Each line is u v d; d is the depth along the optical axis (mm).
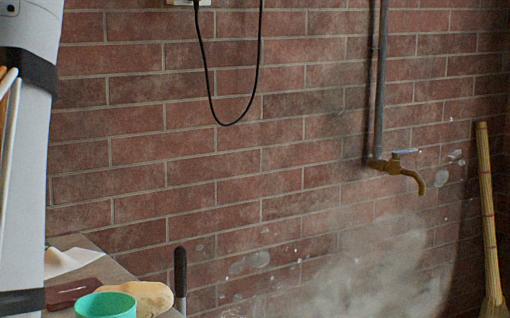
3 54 404
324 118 1696
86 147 1362
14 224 410
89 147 1365
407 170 1699
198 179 1524
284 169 1656
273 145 1623
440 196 2004
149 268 1498
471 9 1921
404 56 1810
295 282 1749
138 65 1390
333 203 1769
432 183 1973
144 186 1452
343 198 1786
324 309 1824
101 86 1355
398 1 1759
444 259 2073
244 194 1603
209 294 1603
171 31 1416
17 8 420
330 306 1834
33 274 428
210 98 1408
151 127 1434
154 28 1394
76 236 1353
